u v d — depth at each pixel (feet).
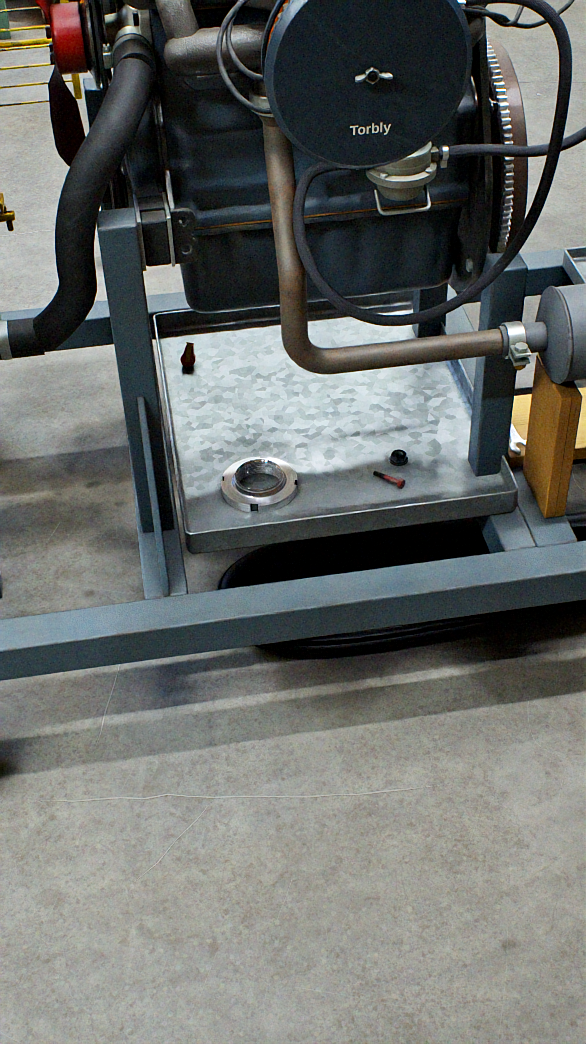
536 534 4.902
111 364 7.040
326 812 4.777
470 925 4.407
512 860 4.594
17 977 4.322
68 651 4.604
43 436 6.573
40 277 7.766
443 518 4.955
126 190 4.632
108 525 6.037
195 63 3.900
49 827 4.771
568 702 5.132
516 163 4.438
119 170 4.445
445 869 4.576
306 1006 4.208
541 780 4.851
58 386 6.901
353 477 5.167
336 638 5.300
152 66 4.057
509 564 4.784
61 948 4.397
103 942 4.408
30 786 4.916
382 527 4.936
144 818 4.786
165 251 4.230
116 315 4.318
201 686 5.265
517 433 5.255
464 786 4.843
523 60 9.971
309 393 5.609
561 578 4.753
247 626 4.663
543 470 4.894
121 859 4.656
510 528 4.933
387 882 4.545
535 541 4.879
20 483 6.294
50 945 4.407
